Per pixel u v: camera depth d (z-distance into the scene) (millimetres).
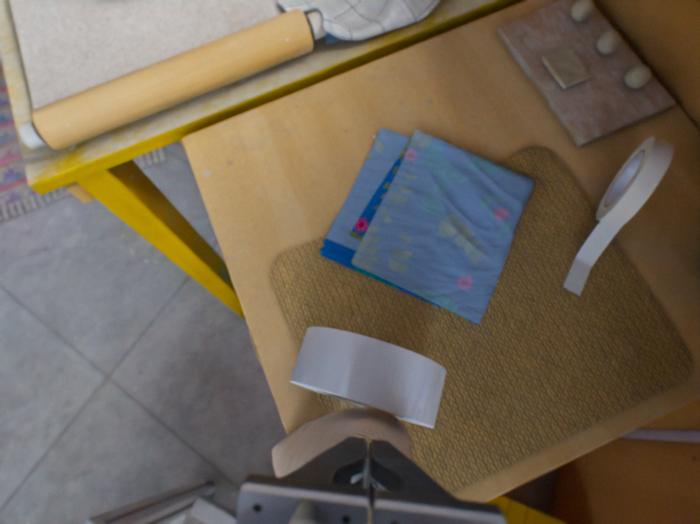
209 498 958
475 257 416
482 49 502
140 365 1173
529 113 472
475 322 398
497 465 363
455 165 450
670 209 428
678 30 437
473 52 502
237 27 520
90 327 1215
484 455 366
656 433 722
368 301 414
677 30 438
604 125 451
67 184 502
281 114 491
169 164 1366
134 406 1140
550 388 380
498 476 364
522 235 425
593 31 490
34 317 1234
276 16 477
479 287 407
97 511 1066
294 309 416
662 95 458
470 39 508
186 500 881
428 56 504
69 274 1269
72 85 507
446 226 428
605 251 415
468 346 395
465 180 442
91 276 1263
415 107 483
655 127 457
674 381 375
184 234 760
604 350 387
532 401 377
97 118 460
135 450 1105
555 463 365
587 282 407
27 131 457
